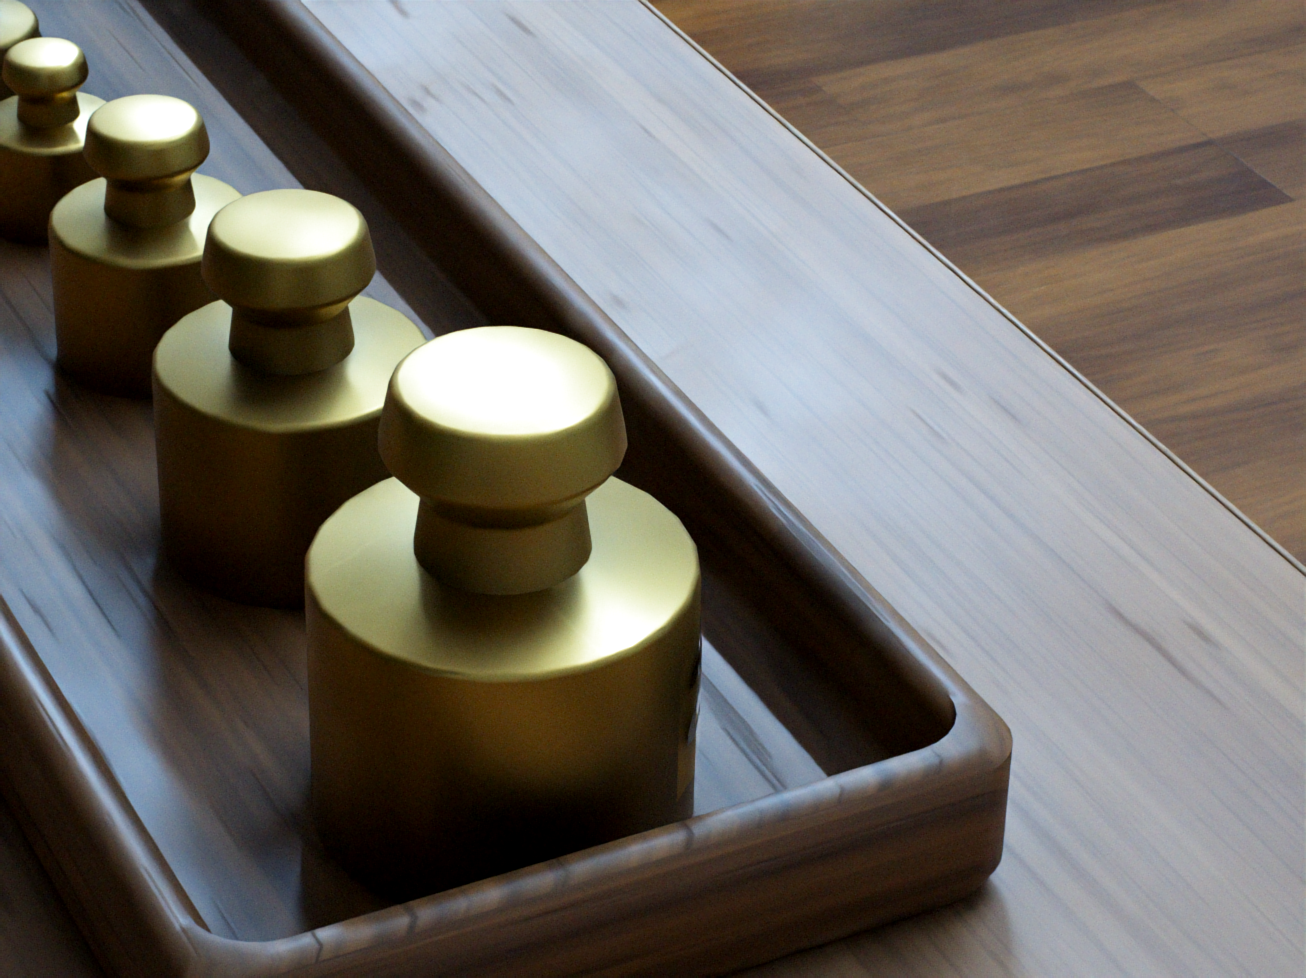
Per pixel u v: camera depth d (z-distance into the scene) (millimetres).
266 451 322
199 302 358
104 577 335
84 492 347
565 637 285
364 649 284
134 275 354
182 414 324
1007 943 301
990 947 301
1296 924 304
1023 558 350
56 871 298
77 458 352
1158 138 2418
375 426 324
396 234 390
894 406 374
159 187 355
